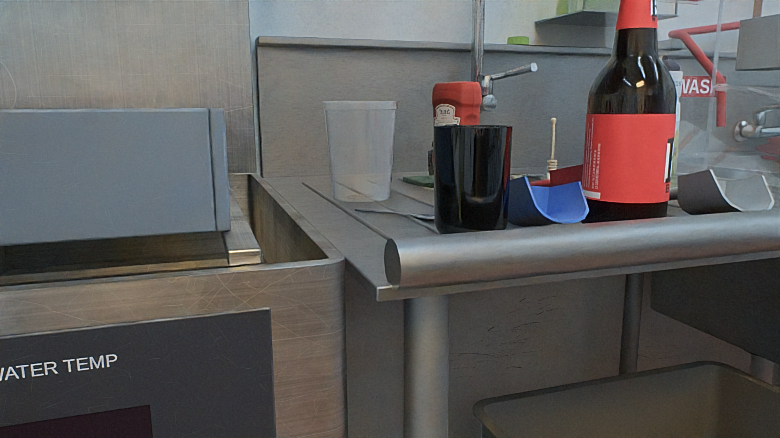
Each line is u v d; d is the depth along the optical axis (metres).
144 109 0.445
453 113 0.881
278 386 0.433
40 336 0.372
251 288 0.414
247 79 1.015
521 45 1.209
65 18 0.913
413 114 1.199
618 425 0.904
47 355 0.375
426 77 1.193
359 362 1.276
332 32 1.132
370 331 1.271
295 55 1.103
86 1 0.918
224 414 0.419
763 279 1.031
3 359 0.367
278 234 0.725
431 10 1.187
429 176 1.056
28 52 0.906
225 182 0.473
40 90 0.920
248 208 1.043
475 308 1.345
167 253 1.013
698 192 0.659
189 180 0.463
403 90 1.183
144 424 0.402
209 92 0.999
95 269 0.671
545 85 1.283
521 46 1.209
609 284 1.456
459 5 1.204
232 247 0.425
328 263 0.429
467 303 1.336
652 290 1.292
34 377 0.375
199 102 0.997
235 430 0.424
